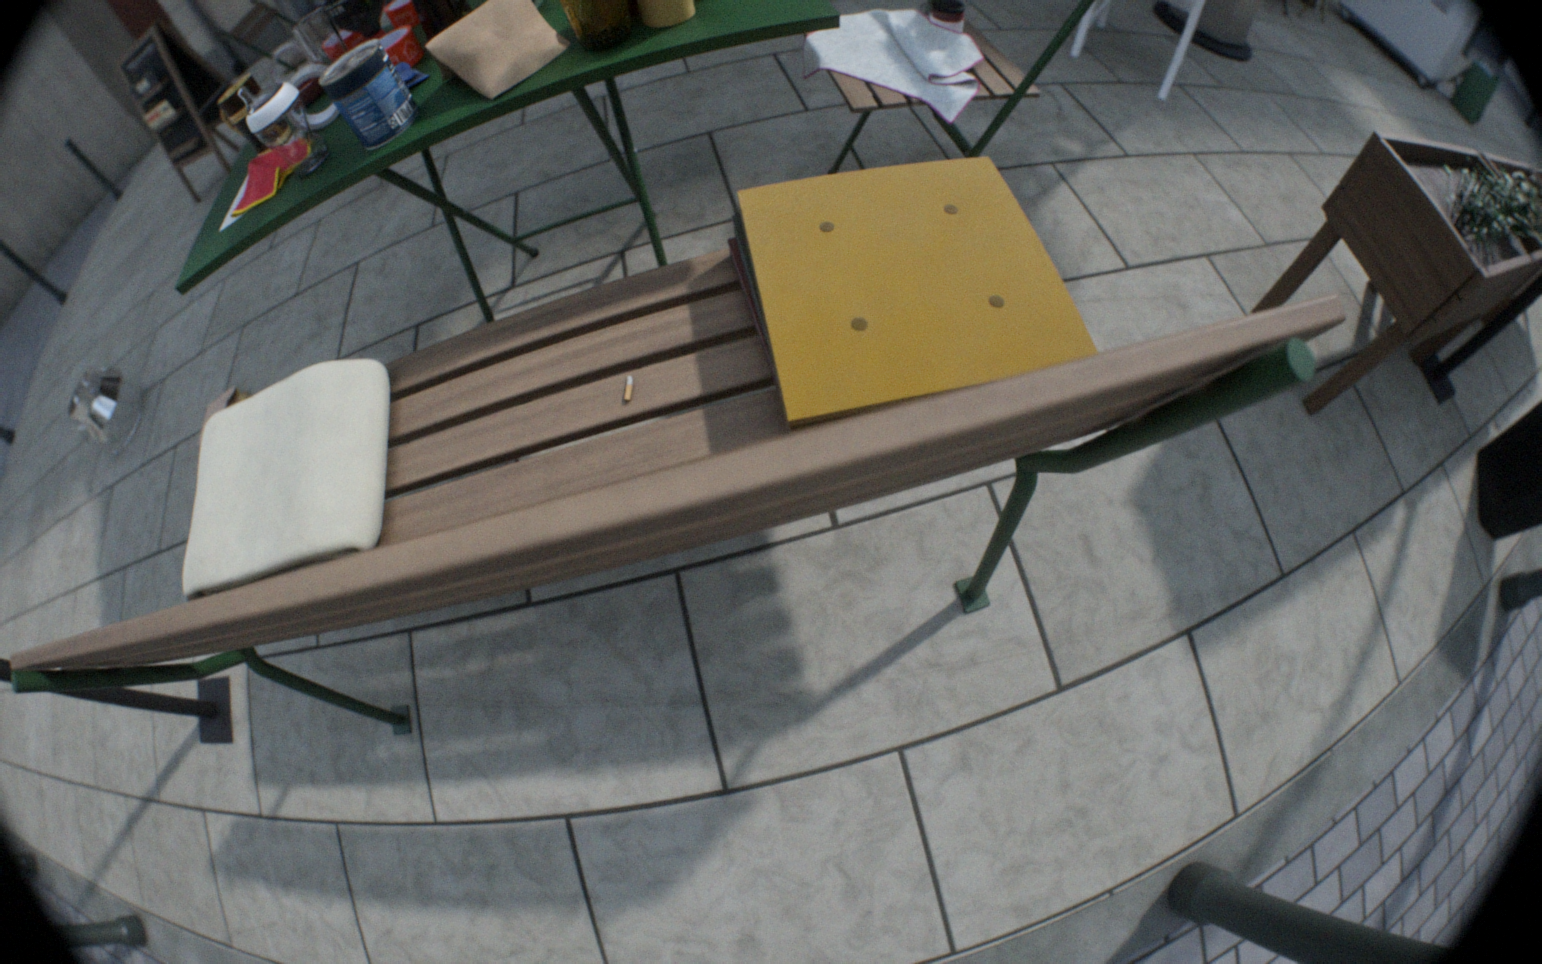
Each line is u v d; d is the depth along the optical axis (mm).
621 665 975
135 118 2888
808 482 264
